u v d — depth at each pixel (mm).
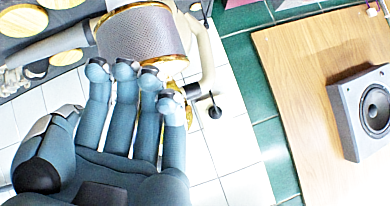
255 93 589
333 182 561
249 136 579
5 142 563
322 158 564
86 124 119
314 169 562
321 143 566
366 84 505
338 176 562
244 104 587
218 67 586
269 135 584
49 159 61
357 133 498
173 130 124
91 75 100
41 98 572
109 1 179
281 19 600
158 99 100
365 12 589
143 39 157
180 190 79
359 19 586
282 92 570
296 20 601
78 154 98
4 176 557
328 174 562
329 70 576
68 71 579
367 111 522
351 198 560
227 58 591
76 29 334
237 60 591
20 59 315
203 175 572
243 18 597
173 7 290
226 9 598
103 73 103
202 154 575
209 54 382
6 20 242
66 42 336
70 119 108
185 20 373
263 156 581
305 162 562
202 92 375
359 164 565
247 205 570
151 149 122
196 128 577
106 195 58
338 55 578
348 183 562
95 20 346
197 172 572
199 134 577
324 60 577
